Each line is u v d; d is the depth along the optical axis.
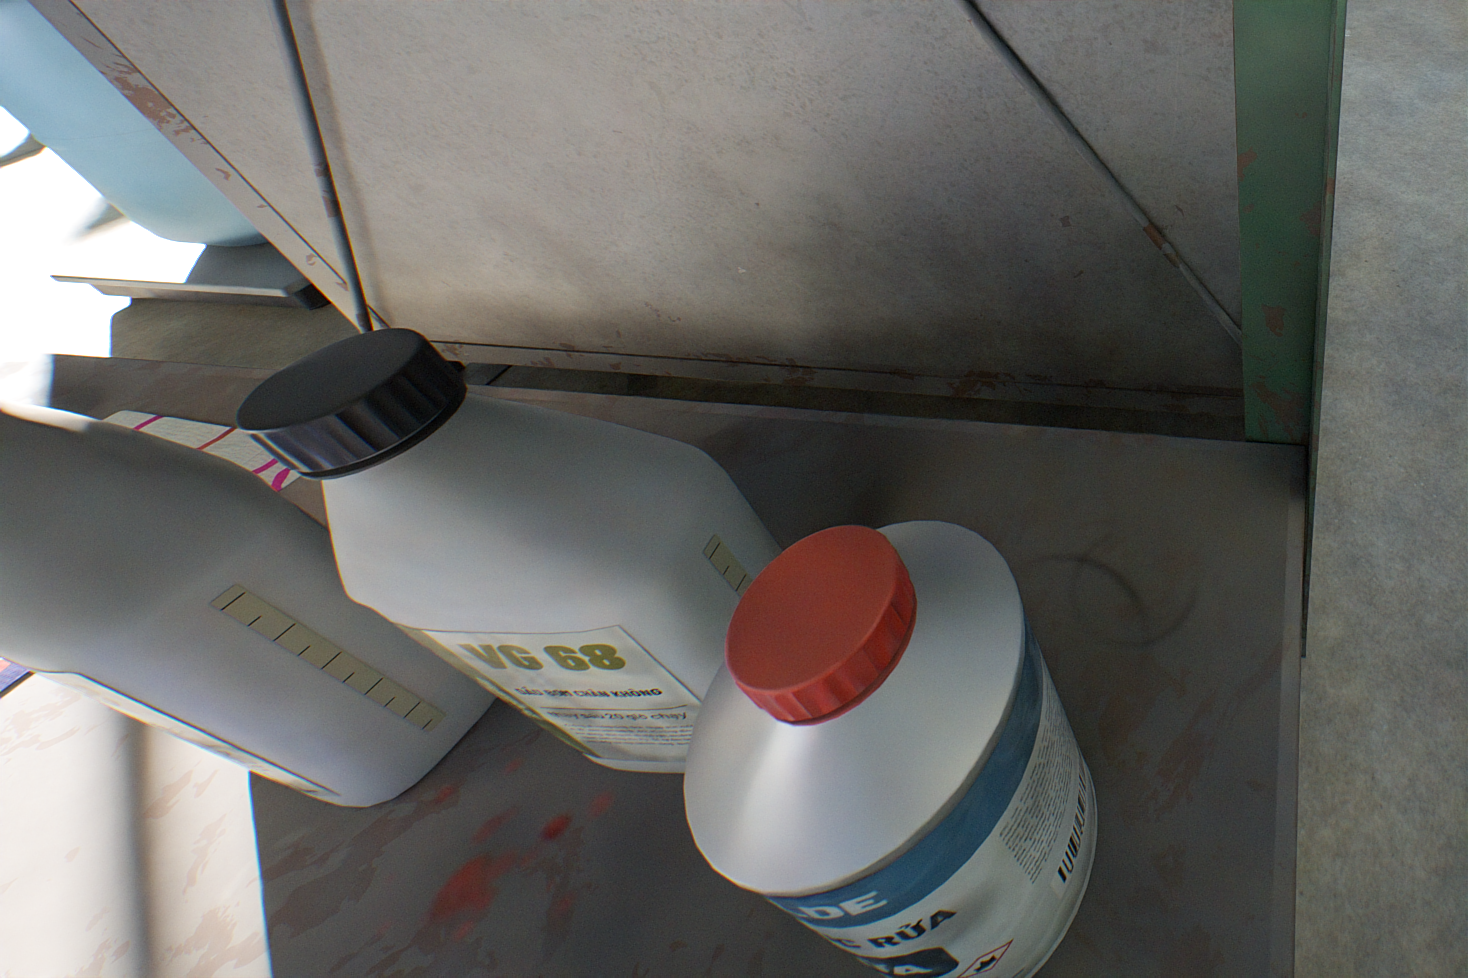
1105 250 0.499
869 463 0.434
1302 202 0.339
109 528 0.234
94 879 0.284
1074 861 0.259
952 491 0.418
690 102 0.462
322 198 0.528
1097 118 0.438
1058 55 0.417
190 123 0.516
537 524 0.226
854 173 0.482
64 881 0.284
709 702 0.189
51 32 0.656
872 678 0.171
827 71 0.438
